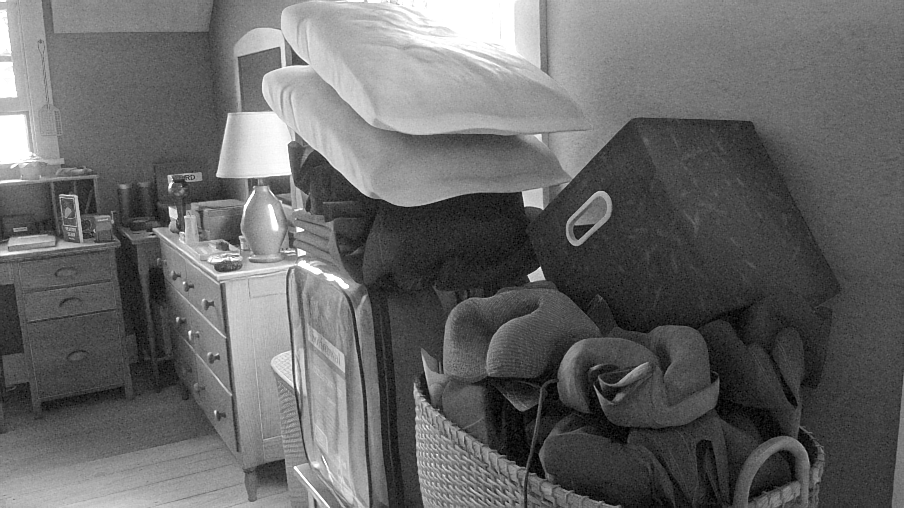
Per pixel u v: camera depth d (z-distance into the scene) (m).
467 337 1.128
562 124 1.356
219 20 3.897
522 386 1.080
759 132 1.213
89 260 3.423
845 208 1.102
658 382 0.873
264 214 2.561
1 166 3.692
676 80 1.348
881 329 1.076
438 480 1.203
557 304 1.075
